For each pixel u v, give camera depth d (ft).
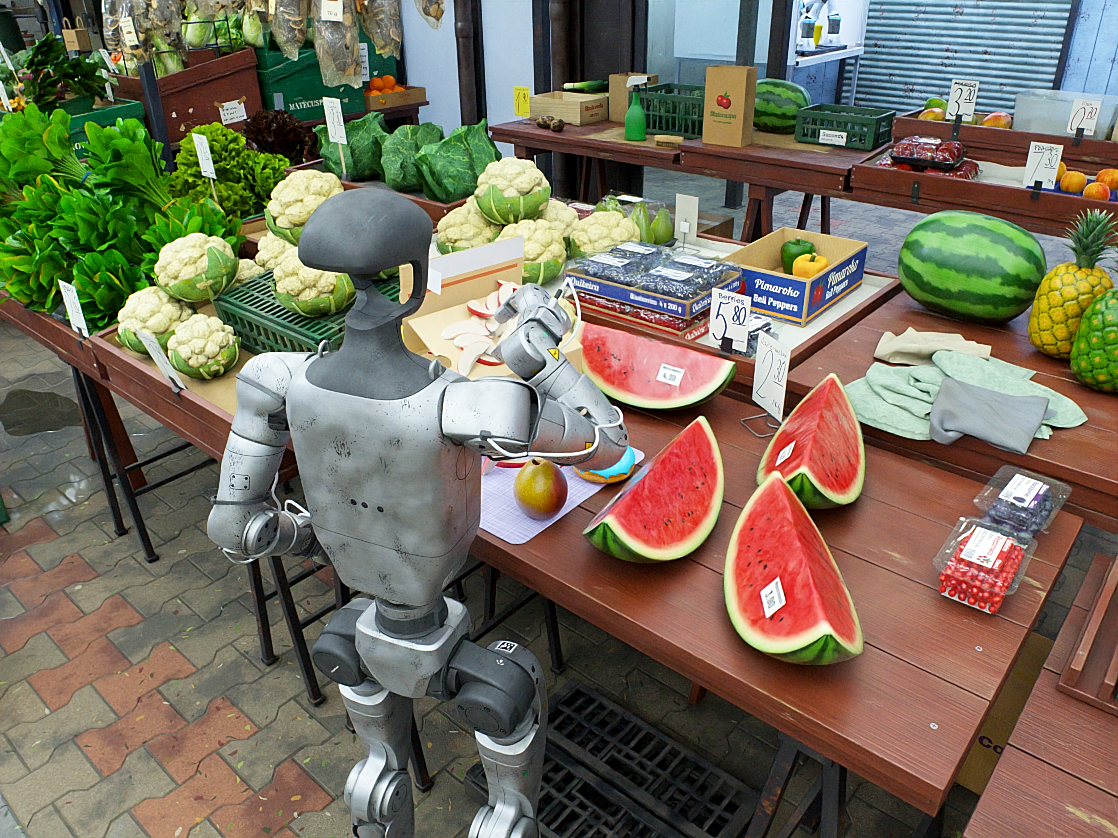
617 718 6.026
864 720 2.807
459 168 7.425
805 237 6.191
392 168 8.010
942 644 3.110
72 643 7.021
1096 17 19.760
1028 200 8.039
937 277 5.122
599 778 5.570
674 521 3.480
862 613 3.265
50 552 8.119
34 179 7.451
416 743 5.588
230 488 3.237
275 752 6.041
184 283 5.824
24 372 11.737
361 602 4.016
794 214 18.305
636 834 5.219
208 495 8.970
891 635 3.157
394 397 2.893
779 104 10.582
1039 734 2.898
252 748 6.073
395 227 2.742
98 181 7.243
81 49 21.913
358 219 2.674
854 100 24.187
